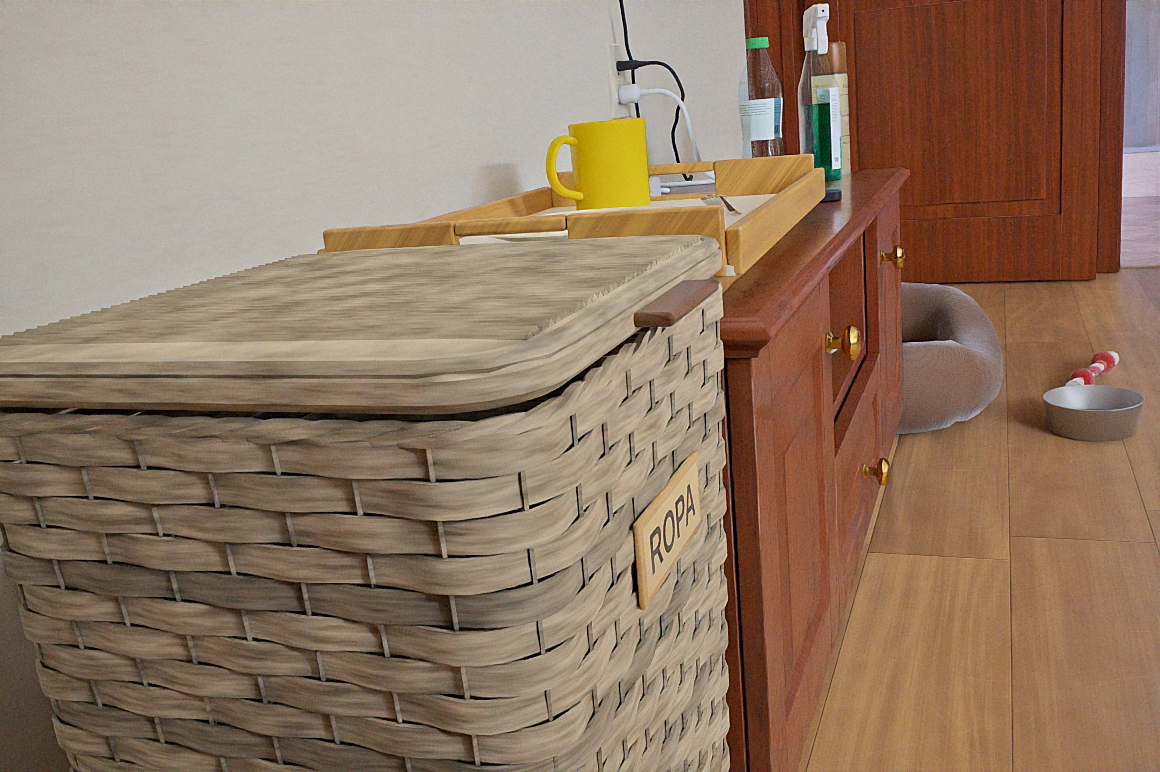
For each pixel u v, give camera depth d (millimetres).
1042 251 3268
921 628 1300
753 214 814
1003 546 1500
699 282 560
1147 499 1609
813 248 991
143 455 464
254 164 885
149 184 775
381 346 430
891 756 1058
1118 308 2862
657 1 1923
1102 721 1077
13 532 510
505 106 1335
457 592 422
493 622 427
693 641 638
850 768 1046
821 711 1147
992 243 3315
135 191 762
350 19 1014
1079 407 2005
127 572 486
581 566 458
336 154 995
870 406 1422
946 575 1431
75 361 461
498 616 426
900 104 3311
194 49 817
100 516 480
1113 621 1269
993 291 3234
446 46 1191
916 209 3383
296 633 459
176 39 798
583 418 449
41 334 532
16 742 669
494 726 439
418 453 412
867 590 1411
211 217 837
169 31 791
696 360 617
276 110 912
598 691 485
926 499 1695
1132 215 4533
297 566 447
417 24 1132
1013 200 3265
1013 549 1488
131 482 466
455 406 399
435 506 412
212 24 835
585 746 468
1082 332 2644
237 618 474
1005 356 2491
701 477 635
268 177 903
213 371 432
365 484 426
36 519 501
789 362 864
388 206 1081
